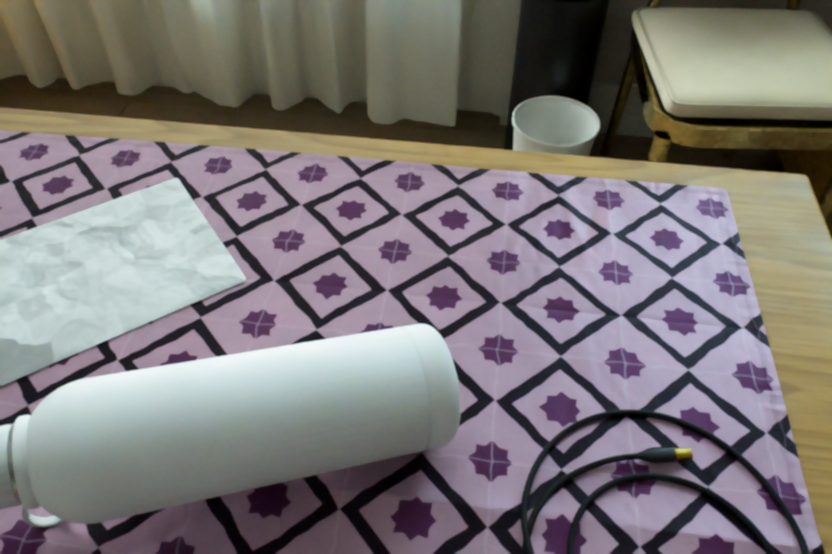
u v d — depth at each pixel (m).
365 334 0.476
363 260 0.637
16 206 0.682
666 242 0.656
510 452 0.507
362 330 0.582
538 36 1.675
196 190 0.701
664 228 0.669
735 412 0.531
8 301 0.598
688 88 1.388
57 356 0.558
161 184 0.703
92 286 0.611
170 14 1.923
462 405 0.533
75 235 0.654
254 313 0.593
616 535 0.465
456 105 1.977
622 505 0.480
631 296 0.610
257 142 0.757
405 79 1.952
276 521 0.470
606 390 0.544
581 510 0.471
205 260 0.633
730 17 1.580
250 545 0.459
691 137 1.393
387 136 2.056
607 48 1.901
